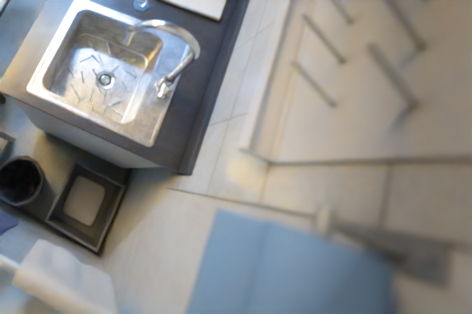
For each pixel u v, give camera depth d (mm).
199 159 803
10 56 1761
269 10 788
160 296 681
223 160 670
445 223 248
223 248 339
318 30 399
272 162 485
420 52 325
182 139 915
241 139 512
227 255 326
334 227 273
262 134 516
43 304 742
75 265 665
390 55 360
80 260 1270
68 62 1198
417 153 284
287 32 577
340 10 440
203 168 754
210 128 824
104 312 516
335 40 469
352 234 270
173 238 749
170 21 1049
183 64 758
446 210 251
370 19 417
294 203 414
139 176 1412
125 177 1730
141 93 1015
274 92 540
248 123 513
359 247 307
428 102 295
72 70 1186
